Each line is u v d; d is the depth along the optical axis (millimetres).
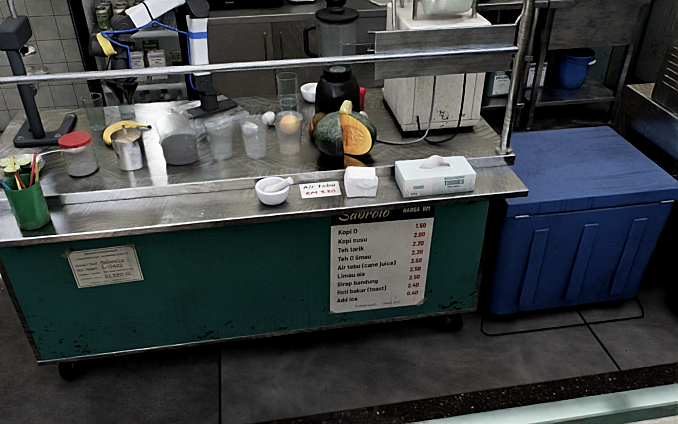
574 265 2324
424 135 1946
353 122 1855
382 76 1738
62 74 1568
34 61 3828
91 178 1806
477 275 2230
